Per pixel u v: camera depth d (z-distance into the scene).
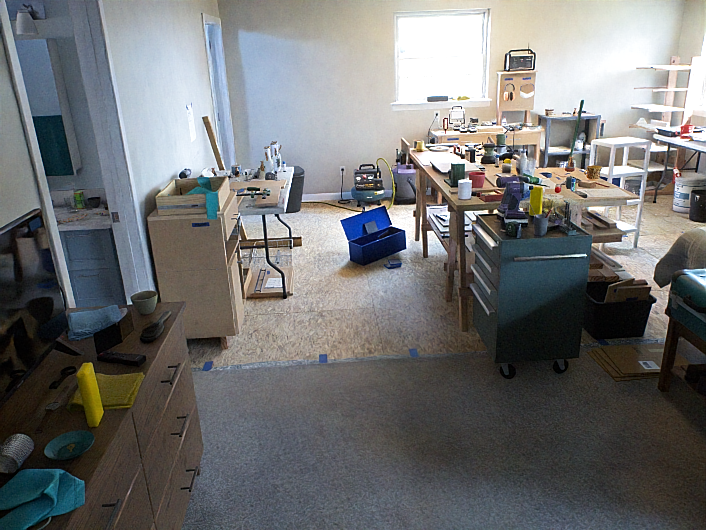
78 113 3.605
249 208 4.013
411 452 2.677
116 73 3.079
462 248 3.696
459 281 3.752
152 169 3.622
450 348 3.578
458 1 6.523
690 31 6.605
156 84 3.819
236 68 6.637
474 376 3.267
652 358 3.310
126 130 3.184
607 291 3.482
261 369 3.426
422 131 7.012
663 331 3.675
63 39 3.453
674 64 6.707
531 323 3.070
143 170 3.441
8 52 1.997
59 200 3.767
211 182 3.821
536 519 2.273
